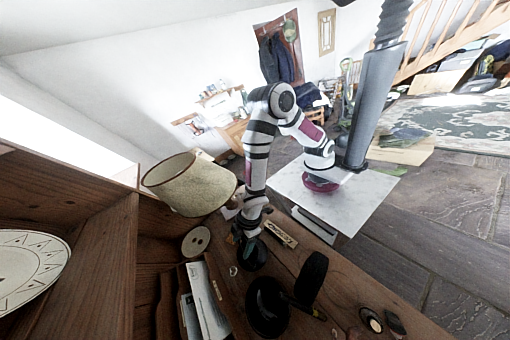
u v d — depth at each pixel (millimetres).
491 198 957
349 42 2923
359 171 424
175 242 603
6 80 849
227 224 606
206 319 320
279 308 345
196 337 299
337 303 331
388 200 1152
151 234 522
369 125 301
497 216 878
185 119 1887
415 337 267
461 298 684
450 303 682
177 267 425
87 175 335
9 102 707
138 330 283
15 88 842
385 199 1166
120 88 1400
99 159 1018
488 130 1378
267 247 481
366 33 2666
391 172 1341
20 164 268
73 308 187
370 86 239
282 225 526
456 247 825
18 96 789
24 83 994
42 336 171
